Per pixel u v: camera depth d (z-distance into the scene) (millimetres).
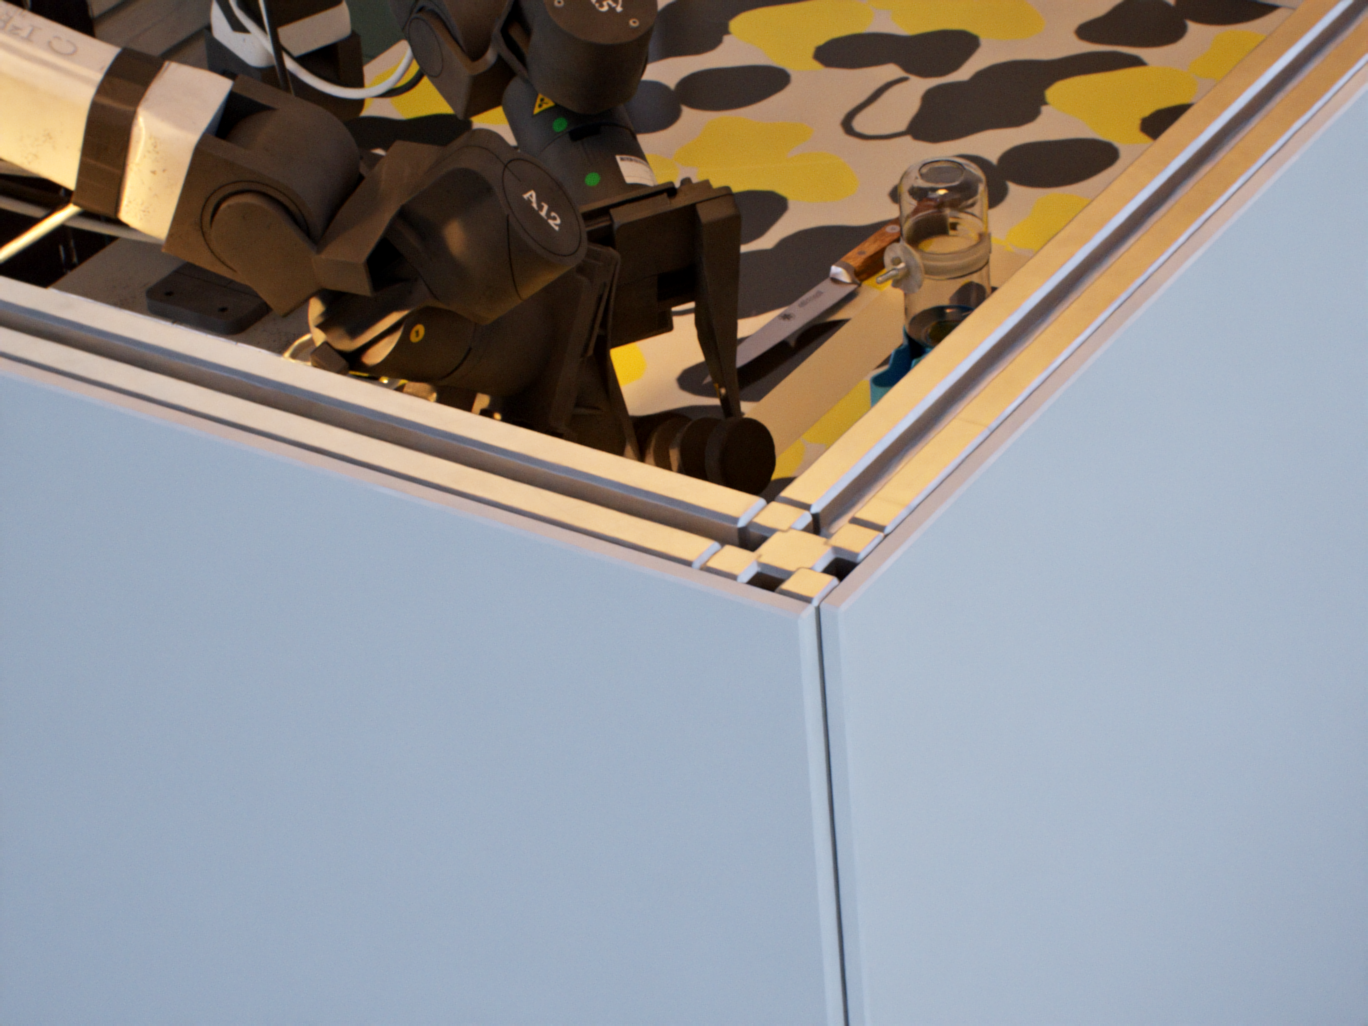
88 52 1668
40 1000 1040
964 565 847
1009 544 864
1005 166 2324
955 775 871
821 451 2076
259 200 1645
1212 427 947
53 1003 1037
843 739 822
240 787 941
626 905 881
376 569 870
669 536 830
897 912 863
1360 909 1132
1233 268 933
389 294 1673
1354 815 1107
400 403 884
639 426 1928
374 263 1681
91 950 1014
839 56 2461
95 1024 1031
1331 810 1089
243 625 908
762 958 864
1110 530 910
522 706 866
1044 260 916
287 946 964
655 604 824
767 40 2487
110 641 940
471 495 850
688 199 1863
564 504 844
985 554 855
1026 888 921
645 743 849
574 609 840
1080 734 925
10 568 948
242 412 886
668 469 1884
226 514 890
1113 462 901
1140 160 953
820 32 2491
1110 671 931
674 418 1894
